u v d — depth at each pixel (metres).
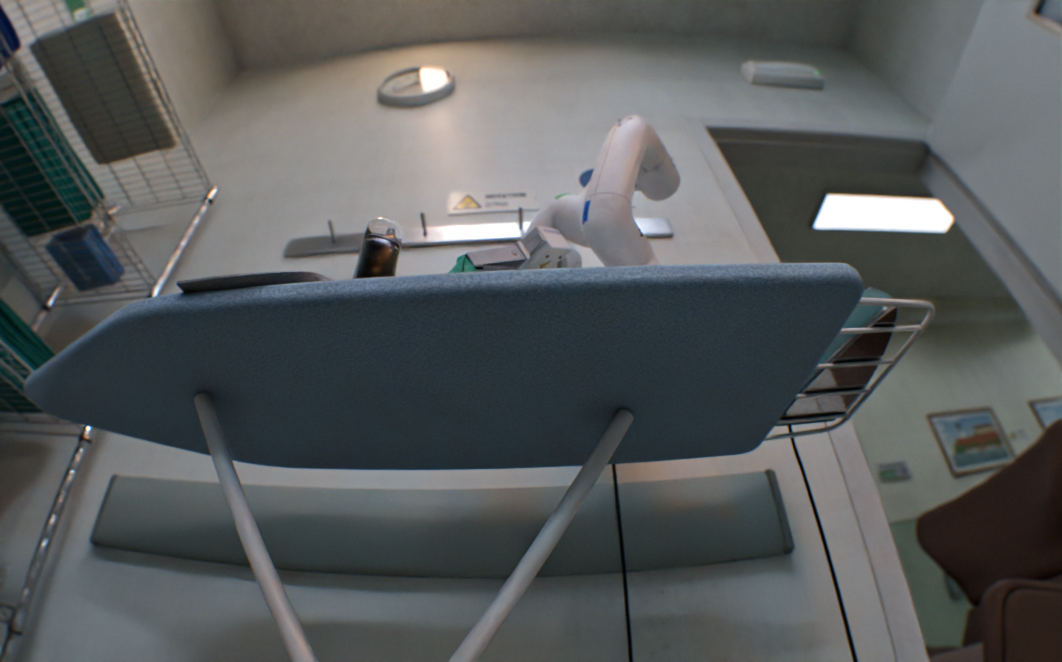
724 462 0.853
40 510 0.859
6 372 0.789
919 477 2.608
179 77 1.788
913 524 2.436
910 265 3.231
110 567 0.786
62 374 0.568
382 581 0.771
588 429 0.644
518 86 1.815
